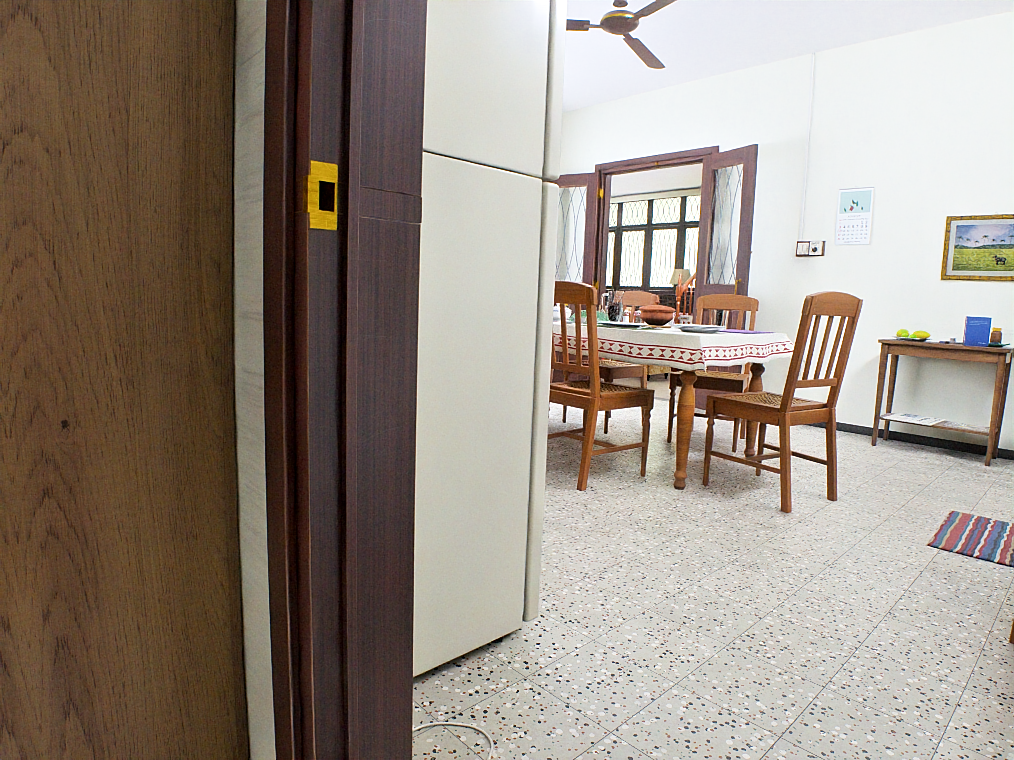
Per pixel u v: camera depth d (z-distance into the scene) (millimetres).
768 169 4769
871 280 4275
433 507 1311
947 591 1886
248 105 765
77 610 738
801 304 4653
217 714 879
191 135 767
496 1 1262
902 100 4039
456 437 1332
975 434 3858
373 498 755
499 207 1337
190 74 756
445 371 1290
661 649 1540
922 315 4050
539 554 1570
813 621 1694
